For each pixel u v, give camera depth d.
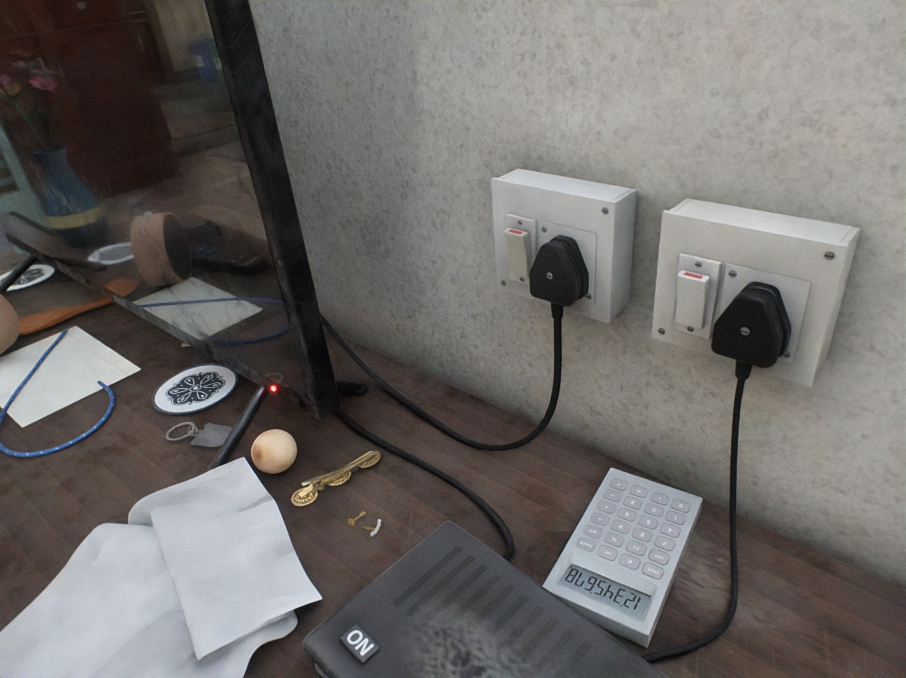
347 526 0.534
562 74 0.456
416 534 0.521
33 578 0.515
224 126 0.443
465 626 0.405
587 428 0.602
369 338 0.778
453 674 0.380
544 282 0.478
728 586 0.461
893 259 0.374
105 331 0.846
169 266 0.618
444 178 0.576
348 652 0.397
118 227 0.658
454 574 0.438
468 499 0.549
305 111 0.662
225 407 0.686
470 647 0.393
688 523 0.492
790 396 0.454
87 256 0.765
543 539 0.508
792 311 0.390
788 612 0.442
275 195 0.456
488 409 0.650
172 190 0.539
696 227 0.407
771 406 0.467
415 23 0.520
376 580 0.439
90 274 0.789
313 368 0.531
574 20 0.433
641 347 0.519
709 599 0.454
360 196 0.666
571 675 0.374
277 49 0.647
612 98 0.440
